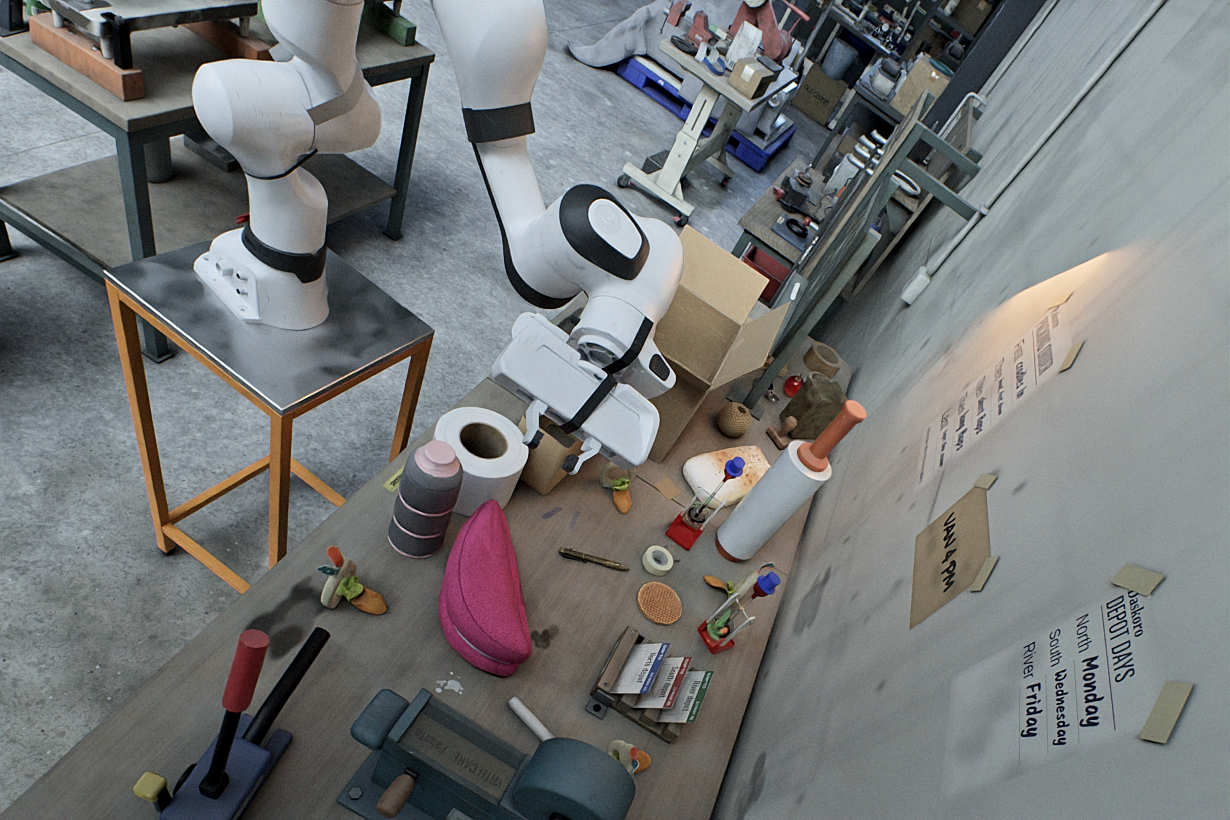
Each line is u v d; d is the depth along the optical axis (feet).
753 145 16.005
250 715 2.690
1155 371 2.203
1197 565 1.600
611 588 3.869
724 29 12.767
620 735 3.376
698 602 4.103
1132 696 1.546
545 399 2.387
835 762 2.628
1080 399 2.537
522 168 2.583
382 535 3.409
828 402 5.275
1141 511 1.885
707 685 3.492
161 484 4.753
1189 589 1.581
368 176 8.289
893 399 4.922
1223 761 1.276
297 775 2.647
